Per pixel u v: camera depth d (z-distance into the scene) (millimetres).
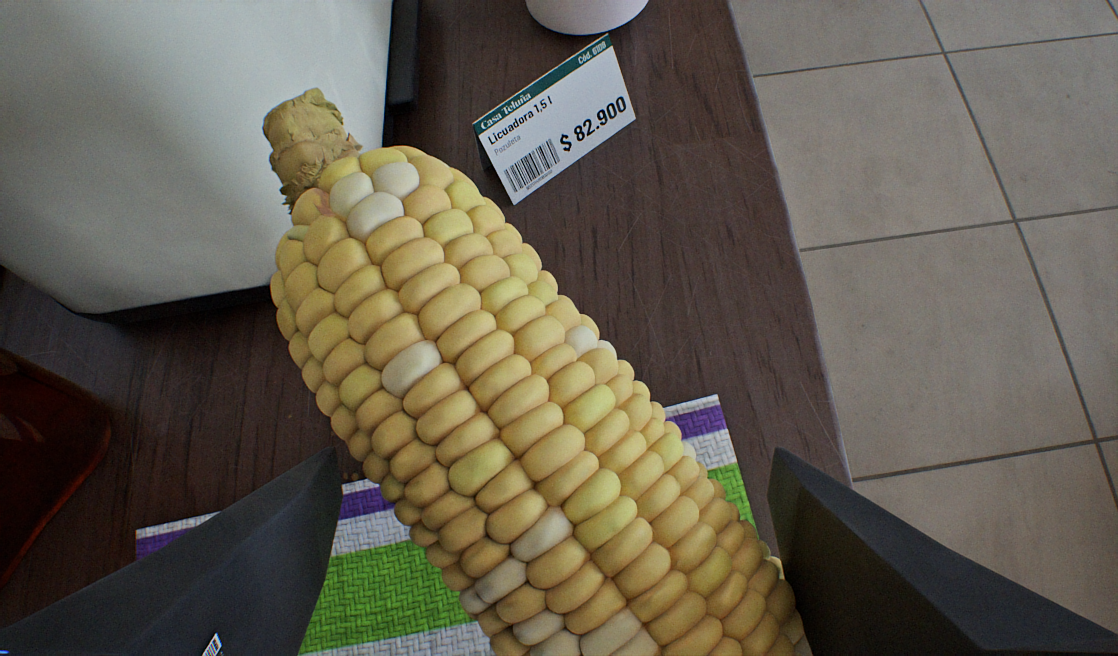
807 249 1265
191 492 252
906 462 1090
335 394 114
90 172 193
